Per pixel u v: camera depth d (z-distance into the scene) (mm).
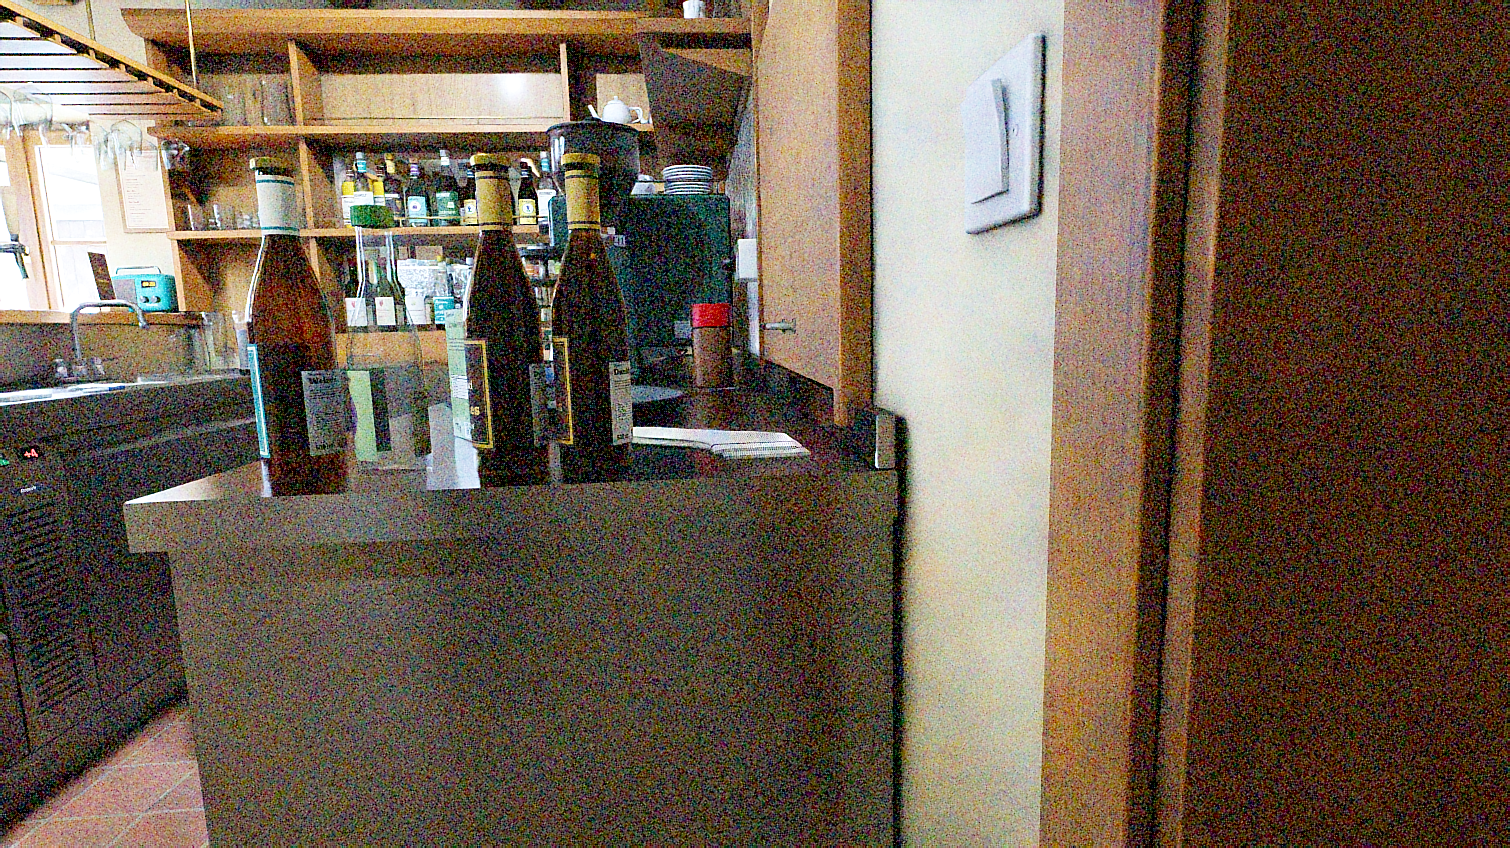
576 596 634
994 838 471
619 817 664
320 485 631
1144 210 267
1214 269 255
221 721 624
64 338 2426
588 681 645
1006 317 424
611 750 655
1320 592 275
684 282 1985
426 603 624
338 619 620
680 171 2071
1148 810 298
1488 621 282
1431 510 274
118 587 1884
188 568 604
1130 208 275
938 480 552
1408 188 256
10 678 1579
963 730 519
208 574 606
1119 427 288
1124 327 282
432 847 654
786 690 661
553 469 675
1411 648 281
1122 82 277
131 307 2357
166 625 2048
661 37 1518
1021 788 428
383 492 599
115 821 1621
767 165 1350
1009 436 426
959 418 504
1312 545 272
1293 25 245
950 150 502
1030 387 397
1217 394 261
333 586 616
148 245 3054
